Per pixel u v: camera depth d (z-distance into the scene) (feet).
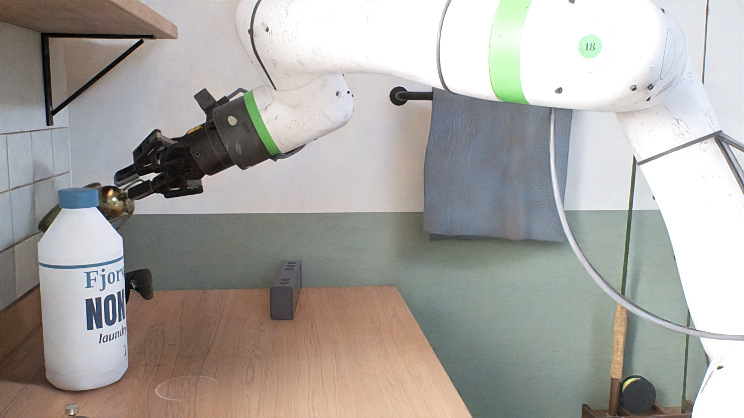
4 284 3.366
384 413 2.795
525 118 4.536
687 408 5.241
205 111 3.481
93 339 2.956
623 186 4.968
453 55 2.430
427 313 4.936
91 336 2.950
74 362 2.944
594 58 2.169
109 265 2.973
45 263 2.907
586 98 2.270
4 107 3.450
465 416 2.775
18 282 3.539
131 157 4.537
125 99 4.479
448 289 4.928
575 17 2.200
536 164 4.618
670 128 2.666
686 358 5.036
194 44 4.479
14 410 2.790
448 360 5.007
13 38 3.571
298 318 4.015
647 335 5.165
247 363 3.316
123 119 4.496
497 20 2.328
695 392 5.283
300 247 4.757
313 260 4.781
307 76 3.055
